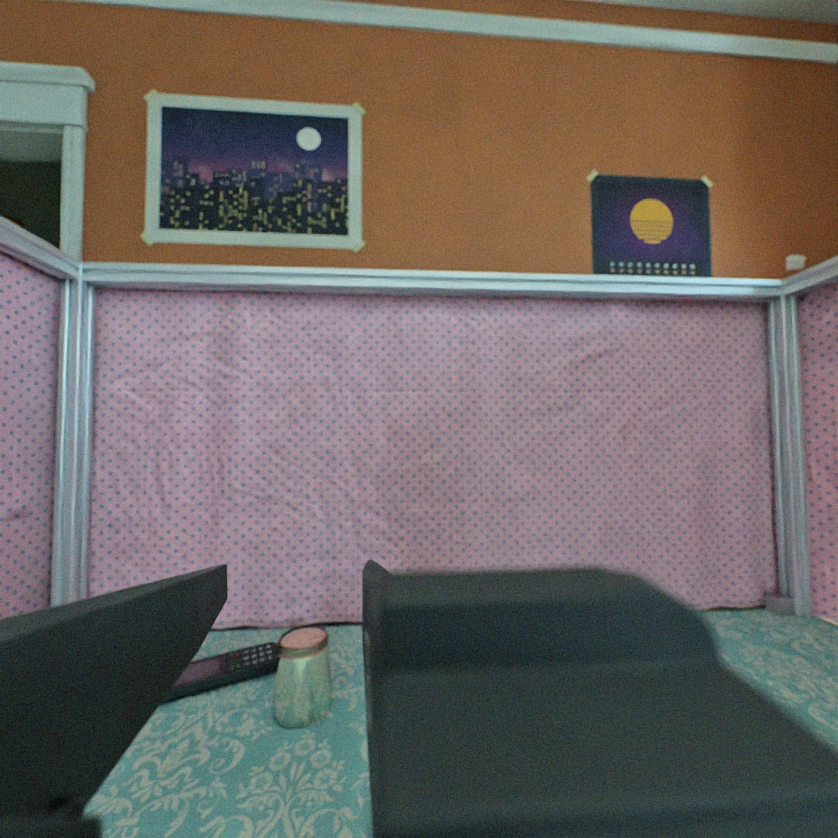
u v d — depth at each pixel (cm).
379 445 62.7
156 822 28.7
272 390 61.8
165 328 60.9
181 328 60.7
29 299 52.7
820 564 61.6
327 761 34.1
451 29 126.8
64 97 114.8
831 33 139.4
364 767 33.4
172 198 117.9
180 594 8.1
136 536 59.1
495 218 126.2
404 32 126.3
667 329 67.0
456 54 127.4
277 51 122.6
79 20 118.0
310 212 121.2
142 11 119.7
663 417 66.2
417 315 63.4
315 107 122.7
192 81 120.0
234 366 60.7
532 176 127.8
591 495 63.8
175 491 59.5
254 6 121.1
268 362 61.9
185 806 29.9
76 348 55.9
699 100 134.0
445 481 63.3
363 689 44.1
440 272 60.2
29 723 5.3
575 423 64.7
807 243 135.1
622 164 130.6
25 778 5.2
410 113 125.3
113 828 28.2
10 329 50.1
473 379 63.4
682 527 64.9
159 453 59.7
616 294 63.1
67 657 5.8
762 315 68.2
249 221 119.5
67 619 5.8
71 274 54.8
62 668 5.7
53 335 56.2
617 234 129.3
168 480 59.4
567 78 130.3
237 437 60.2
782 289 64.4
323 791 31.1
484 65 128.1
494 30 127.8
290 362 62.0
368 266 122.1
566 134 129.4
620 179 130.1
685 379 66.5
